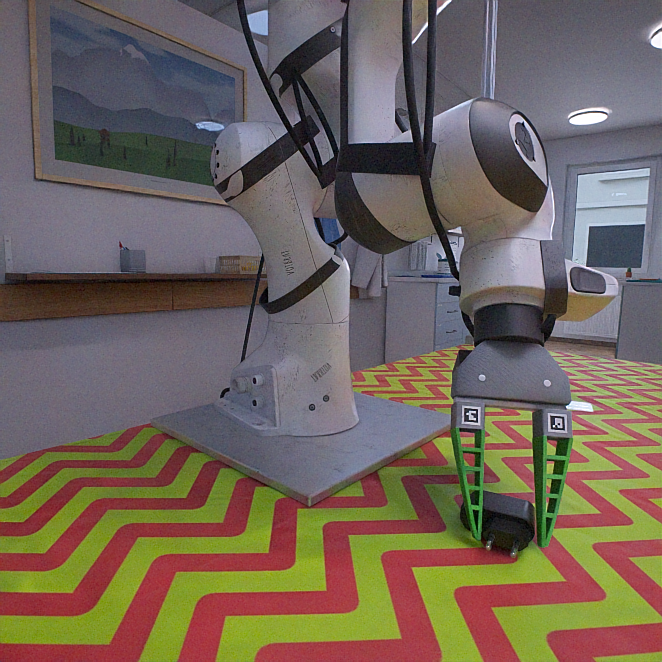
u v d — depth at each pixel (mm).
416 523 384
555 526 379
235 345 2487
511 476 474
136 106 1917
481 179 331
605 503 417
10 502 403
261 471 456
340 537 362
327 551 343
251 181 499
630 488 446
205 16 2133
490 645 254
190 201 2182
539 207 375
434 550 346
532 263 372
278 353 567
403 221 387
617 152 5526
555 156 6000
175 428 575
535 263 372
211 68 2180
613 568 322
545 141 6061
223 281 2361
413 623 271
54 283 1737
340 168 416
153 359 2115
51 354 1768
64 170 1727
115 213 1908
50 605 278
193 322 2265
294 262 541
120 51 1838
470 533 369
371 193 388
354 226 410
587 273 376
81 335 1851
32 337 1709
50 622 264
